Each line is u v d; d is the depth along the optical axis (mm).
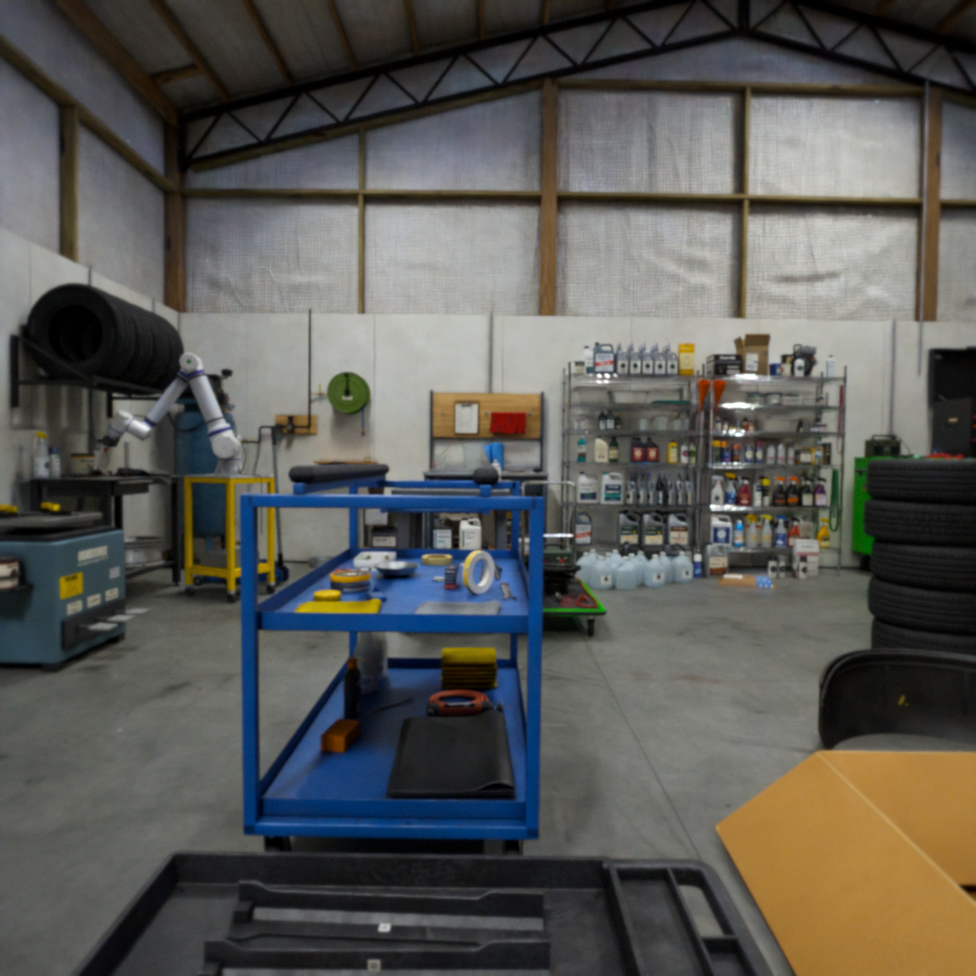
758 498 5987
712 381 5909
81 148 5002
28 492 4292
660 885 1345
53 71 4648
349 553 2551
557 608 3781
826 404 6013
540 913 1263
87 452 4931
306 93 6280
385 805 1488
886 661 2481
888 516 3288
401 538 3843
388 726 1997
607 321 6362
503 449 6269
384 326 6364
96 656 3321
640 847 1723
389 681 2406
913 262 6467
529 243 6452
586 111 6402
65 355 4352
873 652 2472
